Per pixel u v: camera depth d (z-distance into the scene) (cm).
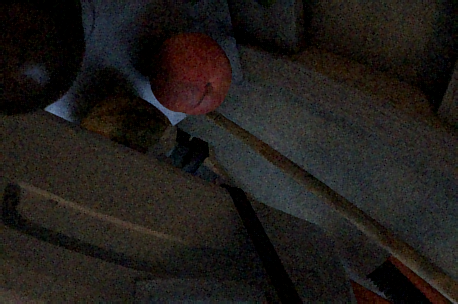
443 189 23.3
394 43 19.3
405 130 19.1
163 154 13.3
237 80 34.6
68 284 5.6
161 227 8.9
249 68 32.6
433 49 16.5
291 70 26.6
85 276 6.1
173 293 6.5
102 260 6.7
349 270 57.3
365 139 30.0
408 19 16.8
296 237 13.6
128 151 10.4
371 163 31.5
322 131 36.2
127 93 25.6
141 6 21.4
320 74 23.6
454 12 13.2
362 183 35.5
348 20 21.7
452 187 22.1
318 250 14.1
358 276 55.0
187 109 23.5
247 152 64.4
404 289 31.7
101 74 22.7
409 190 28.1
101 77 22.8
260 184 71.1
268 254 10.2
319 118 35.0
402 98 19.1
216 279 7.2
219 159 88.0
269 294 9.6
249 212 12.1
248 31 29.9
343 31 23.0
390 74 21.7
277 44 27.5
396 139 20.5
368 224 30.0
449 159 16.7
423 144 18.3
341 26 22.8
